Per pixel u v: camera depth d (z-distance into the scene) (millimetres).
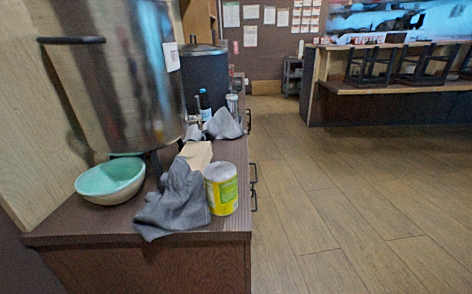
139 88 434
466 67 2523
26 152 442
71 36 368
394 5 3737
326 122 3007
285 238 1408
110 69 399
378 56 2589
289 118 3382
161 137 504
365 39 2409
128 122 451
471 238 1388
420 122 3003
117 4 366
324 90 2788
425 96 2823
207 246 471
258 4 3951
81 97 424
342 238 1396
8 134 412
